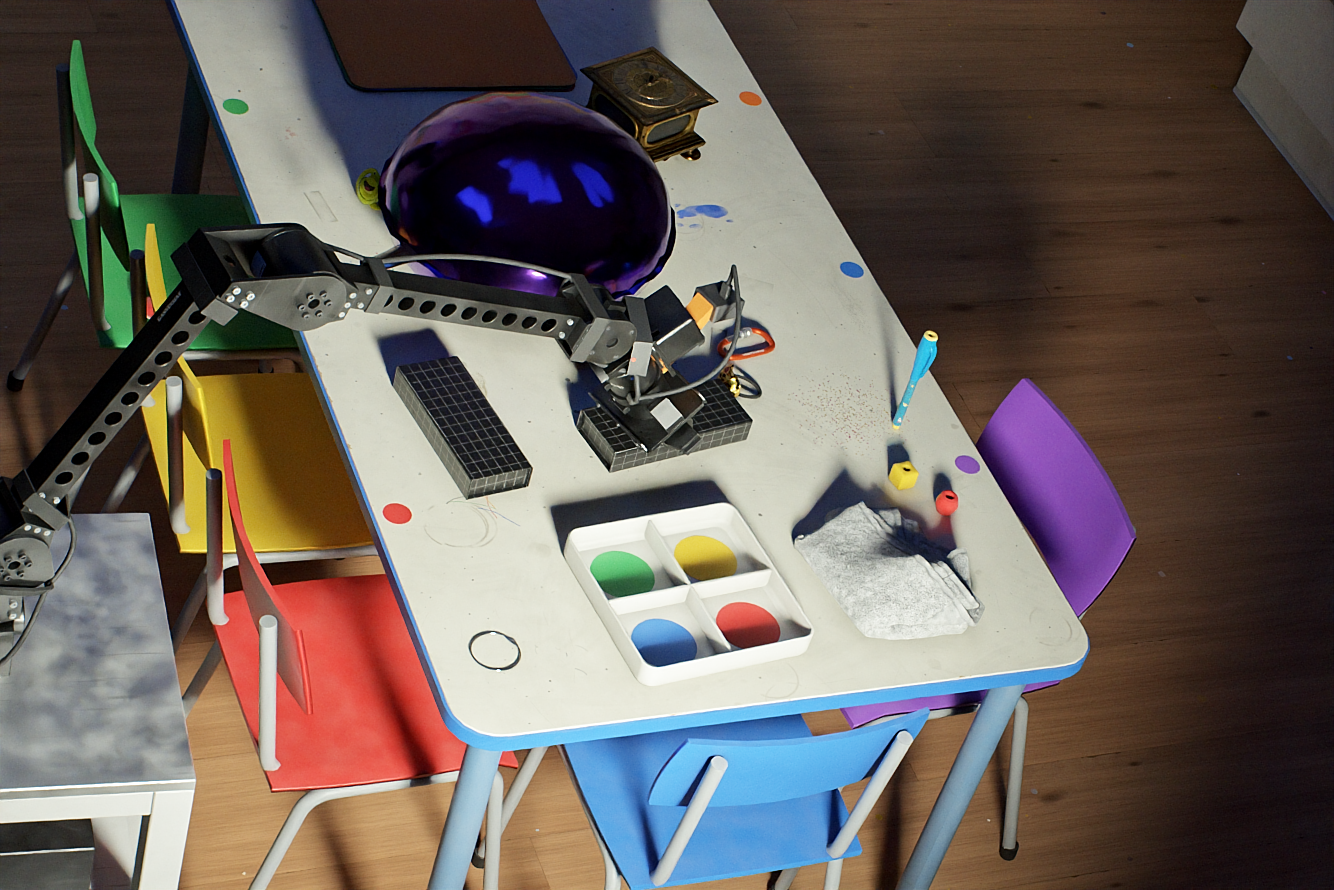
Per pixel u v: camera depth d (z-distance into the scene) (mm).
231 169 3235
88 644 2748
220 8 3438
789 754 2794
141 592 2818
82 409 2564
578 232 3009
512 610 2799
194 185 3672
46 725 2658
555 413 3041
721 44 3686
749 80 3640
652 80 3397
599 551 2892
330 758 2933
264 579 2748
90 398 2561
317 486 3239
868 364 3257
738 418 3069
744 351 3212
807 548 2960
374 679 3041
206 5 3435
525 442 2993
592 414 3008
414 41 3486
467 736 2673
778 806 3058
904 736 2851
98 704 2695
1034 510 3327
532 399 3048
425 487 2898
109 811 2657
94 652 2742
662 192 3125
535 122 3081
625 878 2921
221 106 3291
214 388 3307
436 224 3004
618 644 2790
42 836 2781
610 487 2976
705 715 2770
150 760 2661
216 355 3380
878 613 2885
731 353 2906
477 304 2713
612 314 2832
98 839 2922
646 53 3450
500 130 3060
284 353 3415
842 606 2918
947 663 2914
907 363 3279
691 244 3338
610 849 2943
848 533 2968
